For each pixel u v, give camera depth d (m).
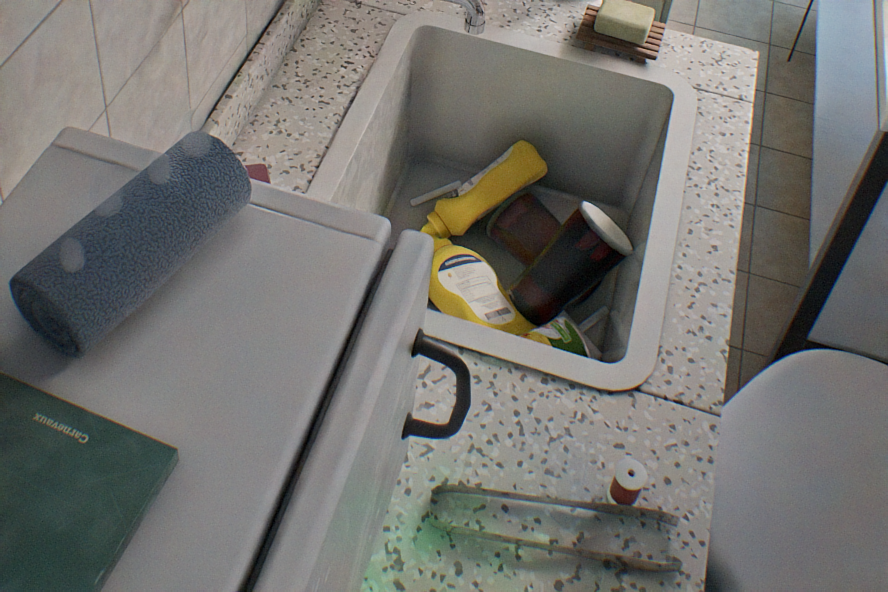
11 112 0.830
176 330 0.675
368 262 0.725
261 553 0.590
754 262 2.365
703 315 1.158
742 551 1.246
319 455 0.621
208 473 0.607
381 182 1.479
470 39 1.481
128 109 1.031
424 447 1.024
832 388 1.417
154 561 0.569
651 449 1.037
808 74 2.854
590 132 1.509
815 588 1.220
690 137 1.353
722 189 1.298
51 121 0.893
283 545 0.581
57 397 0.623
